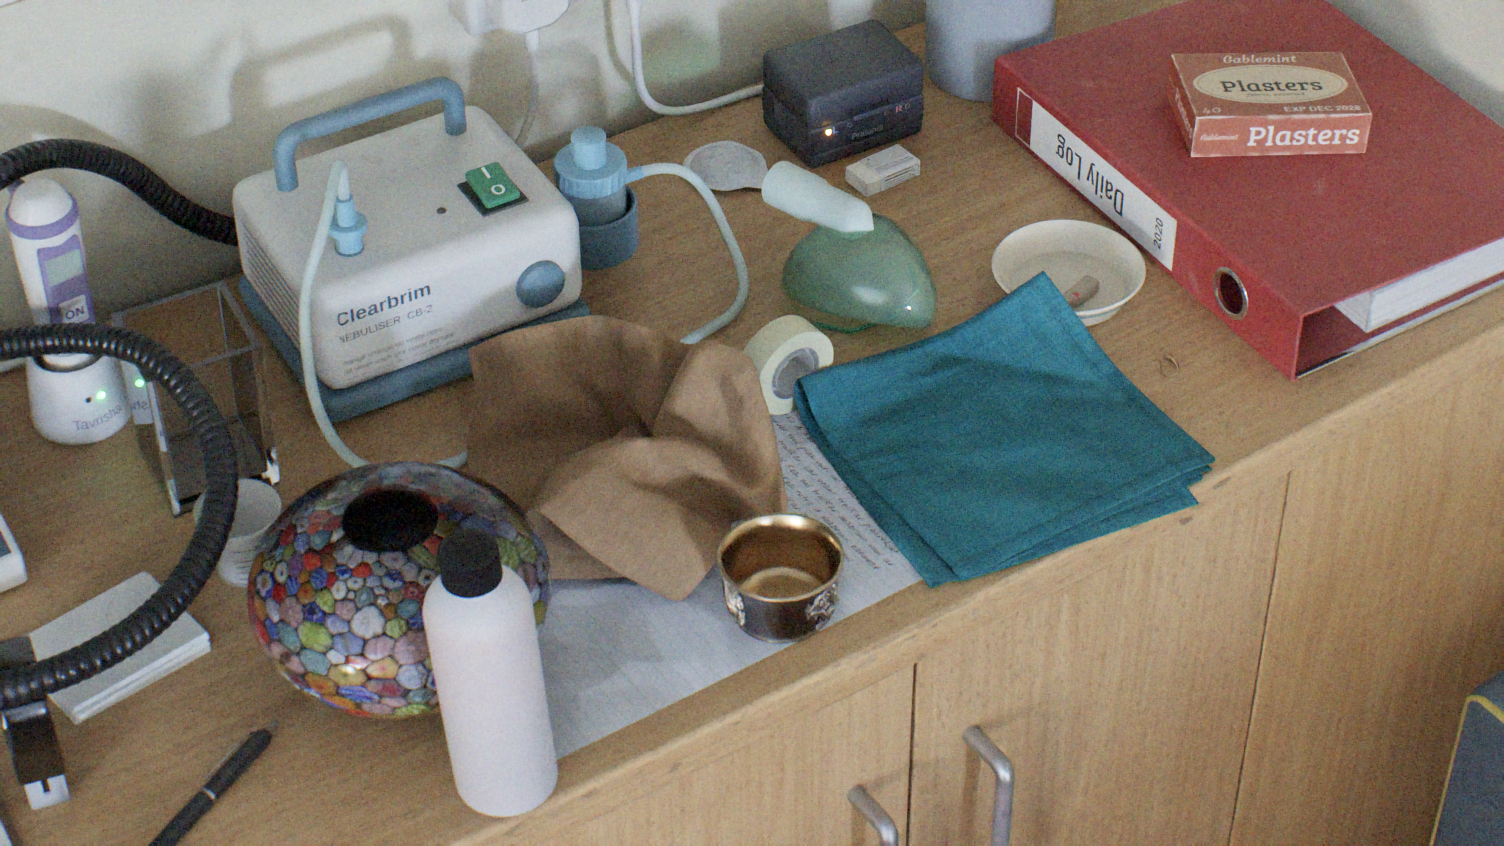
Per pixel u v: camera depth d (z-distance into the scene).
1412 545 1.678
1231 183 1.619
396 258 1.477
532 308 1.533
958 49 1.765
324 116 1.523
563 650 1.354
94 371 1.467
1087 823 1.605
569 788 1.276
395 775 1.280
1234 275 1.555
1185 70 1.673
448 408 1.516
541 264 1.515
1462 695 1.831
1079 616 1.485
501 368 1.484
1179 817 1.671
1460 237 1.579
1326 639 1.671
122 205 1.575
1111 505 1.442
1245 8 1.802
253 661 1.344
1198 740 1.635
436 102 1.678
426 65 1.660
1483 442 1.668
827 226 1.579
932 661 1.423
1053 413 1.507
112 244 1.583
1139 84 1.712
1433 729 1.830
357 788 1.273
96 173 1.553
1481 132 1.681
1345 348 1.559
